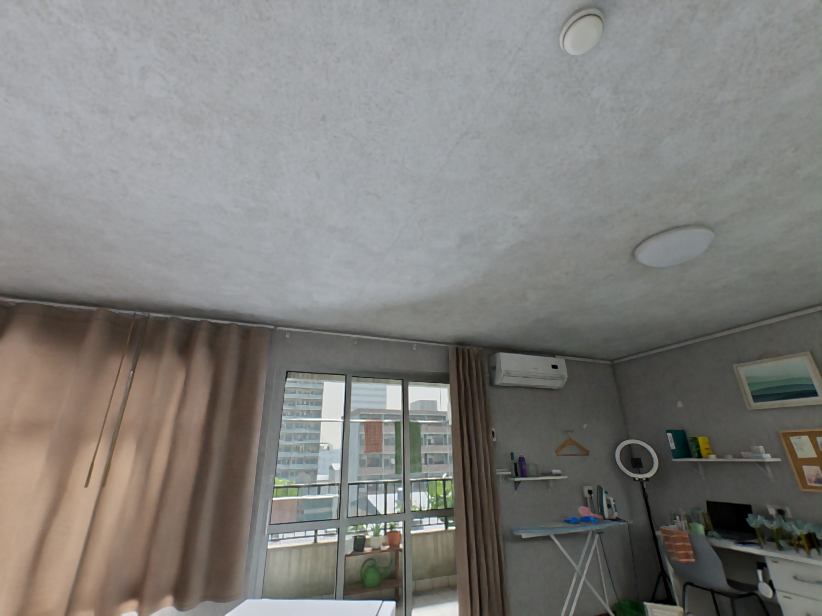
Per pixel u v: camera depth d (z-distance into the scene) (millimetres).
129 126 1171
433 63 999
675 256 1848
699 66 1022
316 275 2147
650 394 3796
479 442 3029
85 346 2233
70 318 2335
